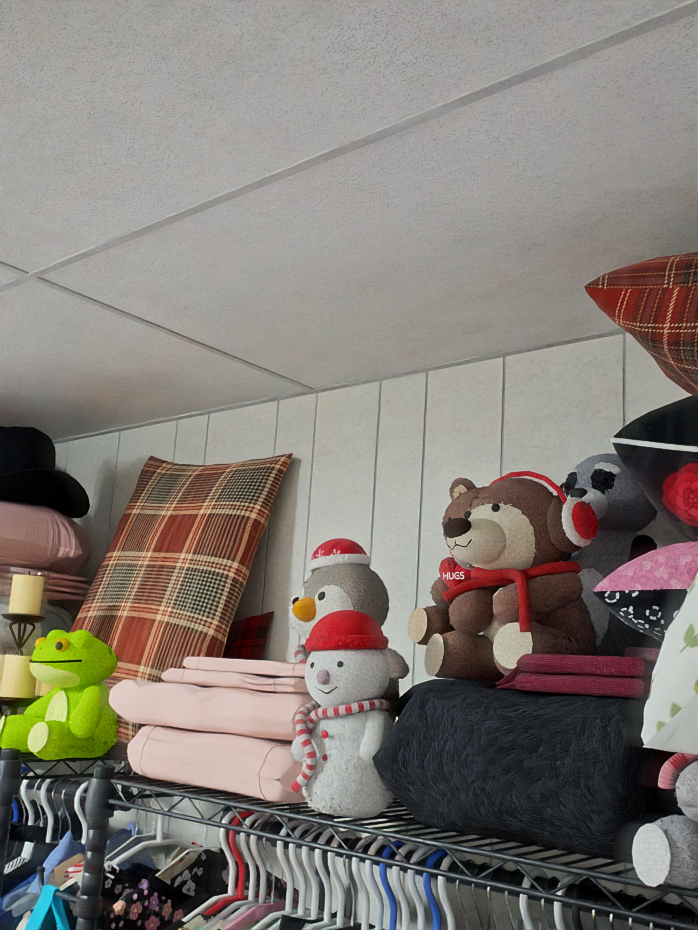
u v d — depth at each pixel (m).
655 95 0.836
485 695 0.921
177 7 0.763
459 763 0.869
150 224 1.135
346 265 1.220
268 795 1.021
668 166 0.947
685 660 0.287
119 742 1.590
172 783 1.162
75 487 1.841
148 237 1.176
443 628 1.216
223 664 1.153
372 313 1.375
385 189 1.025
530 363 1.476
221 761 1.089
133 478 2.084
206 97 0.881
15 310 1.452
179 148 0.970
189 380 1.750
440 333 1.437
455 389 1.561
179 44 0.808
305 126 0.917
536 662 0.892
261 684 1.064
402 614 1.536
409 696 1.146
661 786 0.750
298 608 1.253
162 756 1.141
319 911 1.227
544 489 1.069
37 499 1.791
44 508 1.819
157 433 2.061
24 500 1.788
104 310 1.429
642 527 1.185
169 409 1.956
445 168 0.976
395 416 1.632
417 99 0.864
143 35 0.799
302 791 1.027
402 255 1.182
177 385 1.786
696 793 0.721
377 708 0.982
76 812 1.659
